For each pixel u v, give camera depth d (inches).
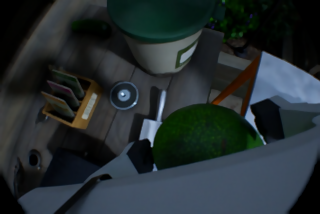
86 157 12.30
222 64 36.66
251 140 2.74
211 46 17.36
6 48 14.38
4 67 15.63
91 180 2.19
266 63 17.03
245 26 33.67
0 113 12.92
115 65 17.50
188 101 15.79
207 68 16.64
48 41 16.30
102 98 16.52
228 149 2.50
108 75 17.22
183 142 2.69
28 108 16.43
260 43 39.84
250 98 16.10
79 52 18.39
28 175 14.72
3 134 13.73
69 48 18.70
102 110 16.15
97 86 15.30
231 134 2.64
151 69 14.96
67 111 13.78
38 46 15.25
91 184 2.02
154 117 15.58
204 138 2.59
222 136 2.59
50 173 10.39
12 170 14.94
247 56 38.79
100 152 14.99
